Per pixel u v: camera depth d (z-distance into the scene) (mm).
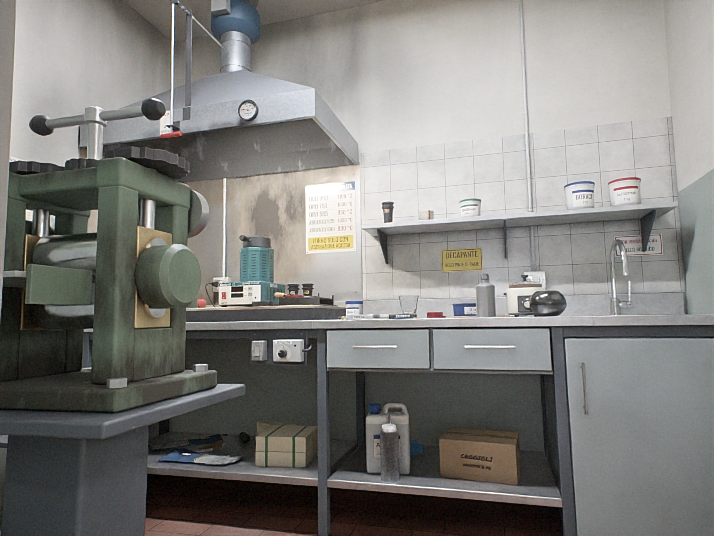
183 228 598
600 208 2132
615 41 2407
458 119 2583
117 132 2312
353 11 2809
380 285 2605
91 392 454
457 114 2587
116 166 502
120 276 495
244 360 2791
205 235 2932
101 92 2543
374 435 1993
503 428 2378
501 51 2555
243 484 2607
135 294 518
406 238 2591
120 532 537
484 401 2414
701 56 1976
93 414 447
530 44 2517
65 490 493
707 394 1607
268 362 2056
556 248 2382
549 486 1826
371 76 2741
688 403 1619
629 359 1677
